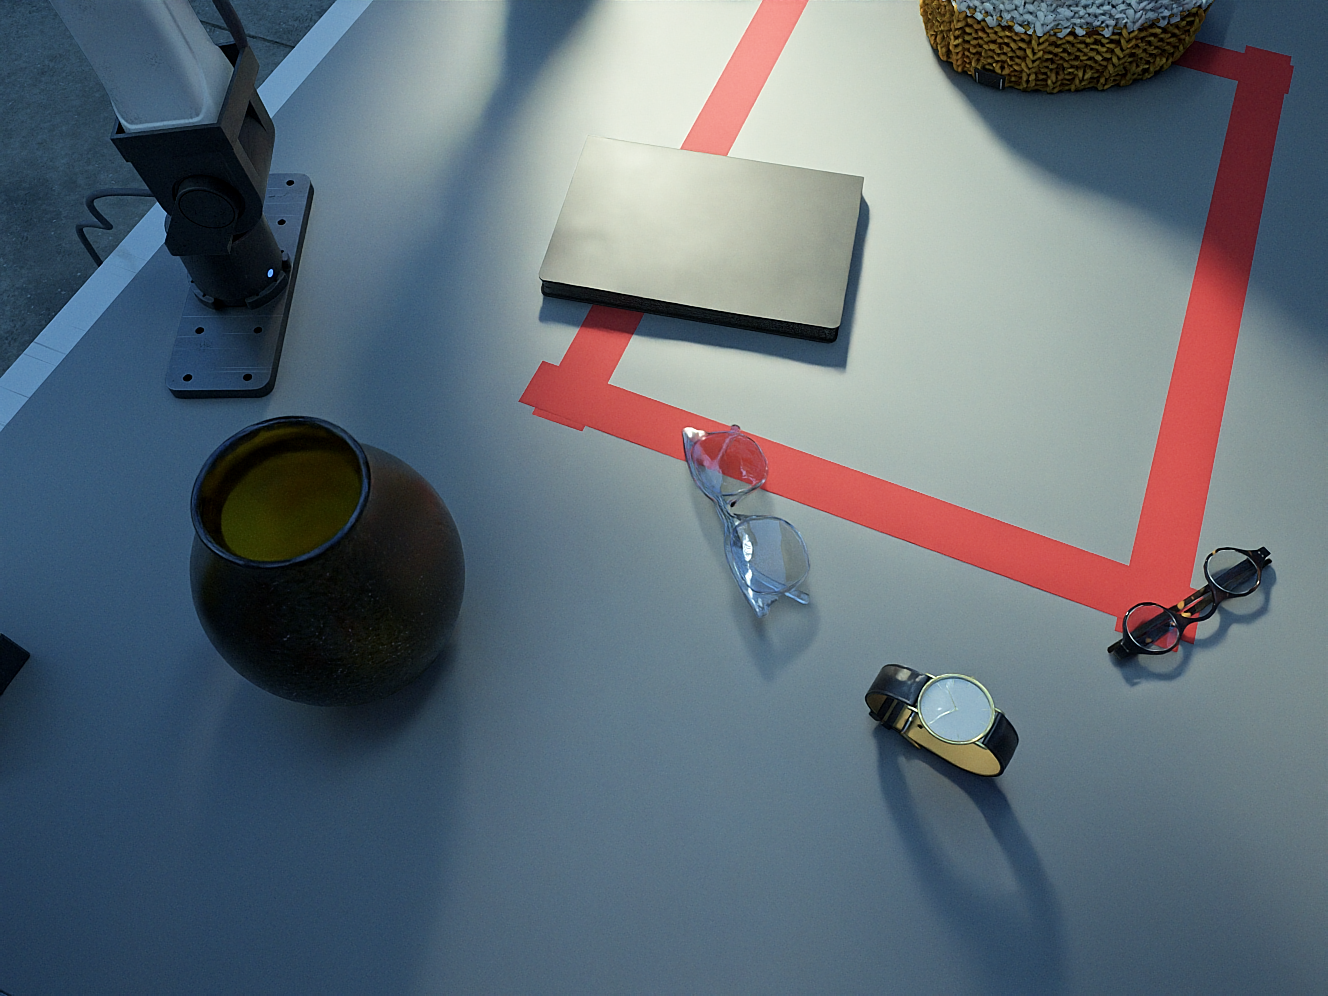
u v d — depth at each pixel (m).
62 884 0.566
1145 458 0.698
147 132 0.607
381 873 0.569
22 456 0.697
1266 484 0.689
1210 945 0.553
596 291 0.751
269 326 0.737
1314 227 0.798
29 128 1.979
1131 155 0.835
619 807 0.587
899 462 0.696
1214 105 0.863
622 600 0.648
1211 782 0.594
